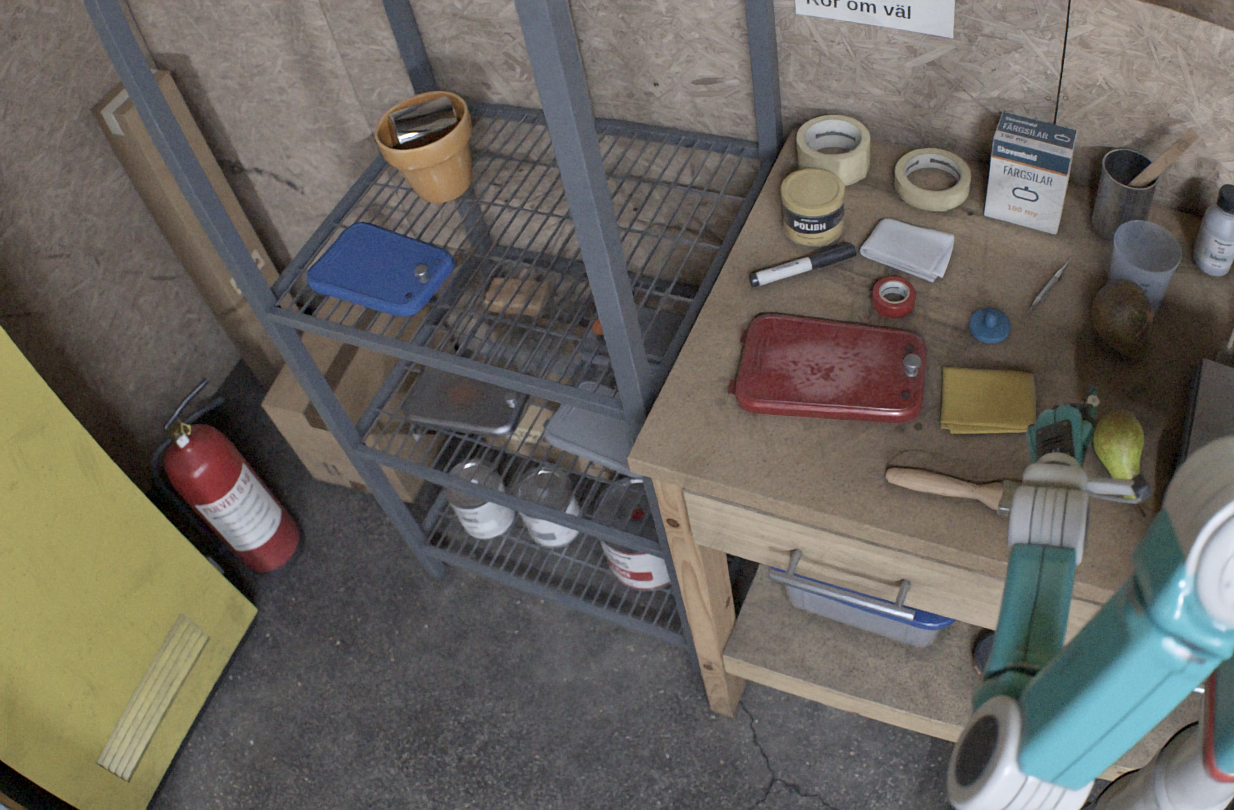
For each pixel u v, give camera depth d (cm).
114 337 201.4
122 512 156.4
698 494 110.2
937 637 148.7
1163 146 112.6
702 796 169.8
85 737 153.3
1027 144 111.1
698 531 117.3
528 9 74.3
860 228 124.5
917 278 117.9
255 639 203.3
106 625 156.4
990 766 54.5
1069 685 51.2
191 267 208.1
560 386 121.7
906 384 106.8
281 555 208.8
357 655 197.8
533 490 185.2
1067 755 51.3
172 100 177.7
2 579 131.6
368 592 206.8
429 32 153.8
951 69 119.9
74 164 178.4
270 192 213.4
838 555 107.7
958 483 98.5
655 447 109.1
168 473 183.5
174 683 177.1
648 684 185.1
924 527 97.8
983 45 114.7
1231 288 109.0
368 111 176.5
